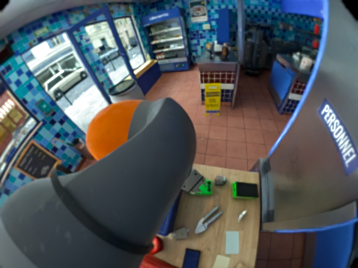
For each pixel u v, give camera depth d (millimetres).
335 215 102
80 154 1975
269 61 2752
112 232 55
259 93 2359
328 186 158
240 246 384
